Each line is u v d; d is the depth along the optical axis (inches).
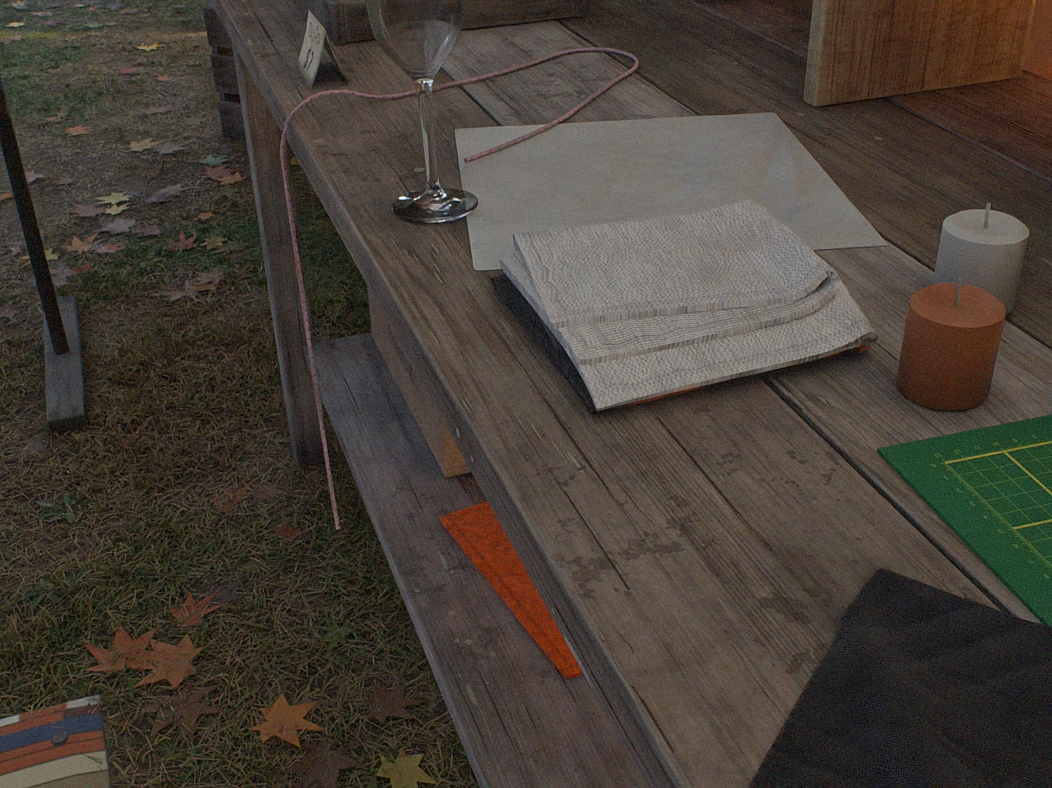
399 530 54.09
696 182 33.12
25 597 63.72
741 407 23.30
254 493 71.10
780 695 16.88
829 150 35.09
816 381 24.09
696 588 18.84
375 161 35.11
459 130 37.13
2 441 76.78
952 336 22.14
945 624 17.95
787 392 23.76
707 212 28.21
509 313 26.83
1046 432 22.19
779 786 15.48
